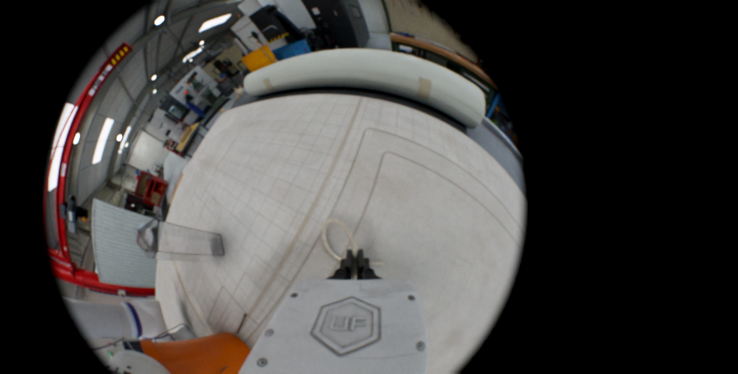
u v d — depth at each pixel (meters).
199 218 0.472
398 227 0.178
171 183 3.900
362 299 0.059
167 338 0.203
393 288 0.056
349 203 0.236
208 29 2.276
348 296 0.066
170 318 0.473
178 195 0.711
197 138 3.738
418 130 0.183
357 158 0.251
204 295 0.348
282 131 0.384
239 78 2.399
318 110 0.344
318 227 0.252
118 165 4.761
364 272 0.102
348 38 1.212
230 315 0.278
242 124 0.537
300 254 0.252
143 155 7.020
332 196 0.256
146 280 1.504
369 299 0.056
